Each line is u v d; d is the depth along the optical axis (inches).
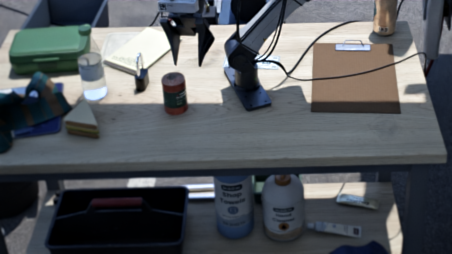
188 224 95.43
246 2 125.89
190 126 76.07
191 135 74.90
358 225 94.92
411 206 77.04
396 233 93.74
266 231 93.11
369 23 92.12
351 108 77.99
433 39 103.15
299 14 159.40
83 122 74.17
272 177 91.97
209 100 79.62
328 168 74.80
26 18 159.45
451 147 123.50
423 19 104.39
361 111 77.56
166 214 91.23
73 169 72.06
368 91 80.40
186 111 78.11
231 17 129.32
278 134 74.86
